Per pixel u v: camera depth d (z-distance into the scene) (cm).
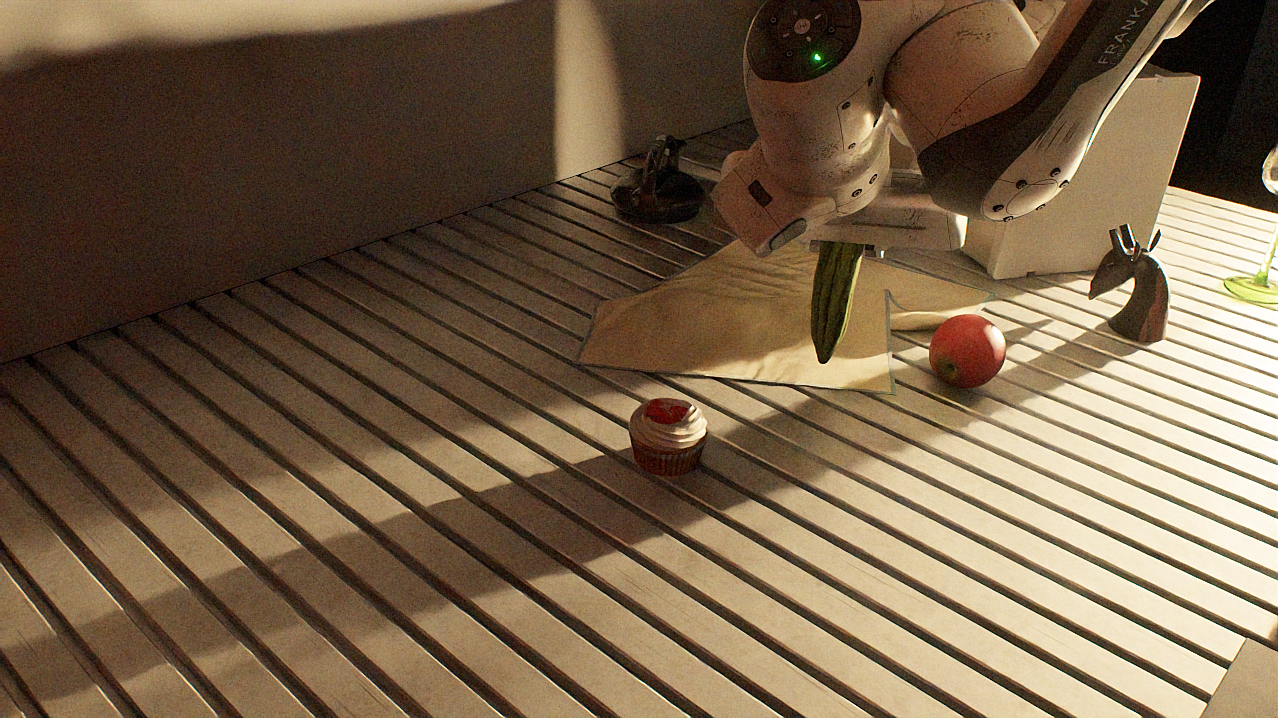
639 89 150.5
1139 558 80.2
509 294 114.9
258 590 74.0
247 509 81.6
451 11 121.8
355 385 97.7
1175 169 391.2
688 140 162.2
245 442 89.3
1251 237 136.5
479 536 79.8
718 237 130.3
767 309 110.9
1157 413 98.4
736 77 166.3
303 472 86.2
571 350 104.8
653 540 80.1
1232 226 139.3
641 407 87.8
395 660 68.8
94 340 103.3
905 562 78.9
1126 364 106.1
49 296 99.9
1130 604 75.8
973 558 79.5
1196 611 76.0
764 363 103.6
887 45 64.5
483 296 114.3
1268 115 410.0
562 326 109.2
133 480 84.3
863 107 65.9
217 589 73.9
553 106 139.3
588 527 82.2
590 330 107.9
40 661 67.7
